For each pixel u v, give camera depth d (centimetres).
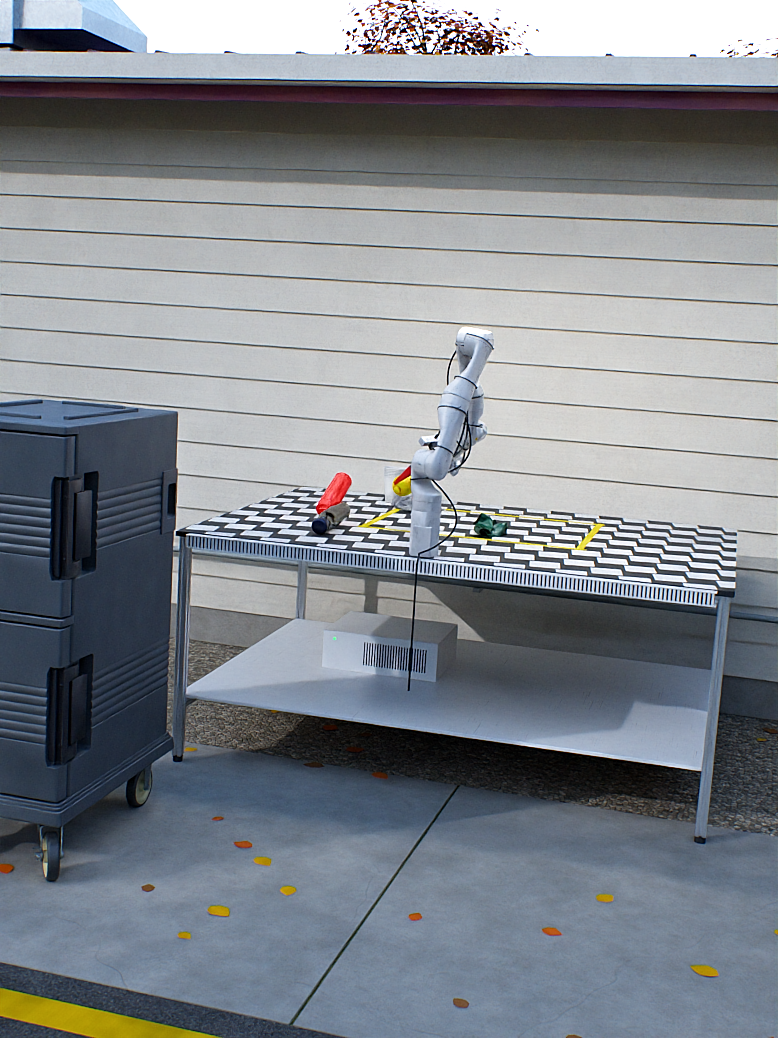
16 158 595.2
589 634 550.6
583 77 476.3
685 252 519.3
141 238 584.2
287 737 474.8
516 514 512.2
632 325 528.8
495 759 465.1
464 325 548.7
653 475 534.2
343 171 554.7
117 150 581.3
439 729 420.8
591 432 539.0
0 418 334.0
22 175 596.1
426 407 557.4
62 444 326.1
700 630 536.9
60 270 597.2
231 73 513.2
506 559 415.0
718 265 517.3
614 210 524.9
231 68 512.9
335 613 580.9
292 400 573.7
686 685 491.1
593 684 484.6
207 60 515.2
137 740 383.0
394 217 550.9
